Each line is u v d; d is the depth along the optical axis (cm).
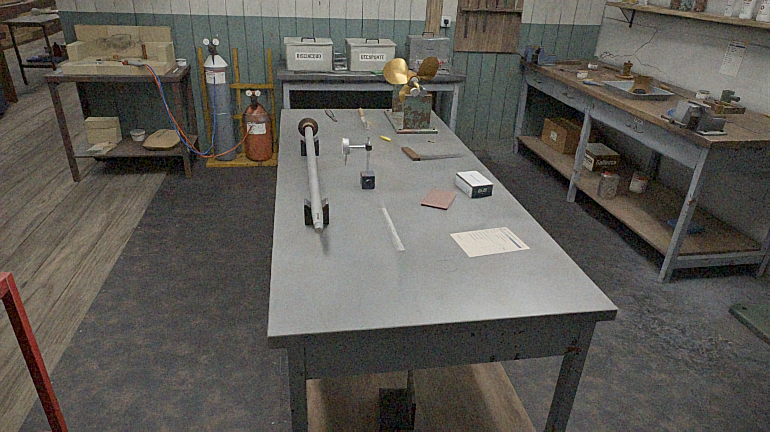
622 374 228.5
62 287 270.0
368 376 196.6
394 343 128.9
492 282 139.4
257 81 434.6
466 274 142.5
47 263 289.9
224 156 433.4
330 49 389.6
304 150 221.7
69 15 388.5
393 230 164.0
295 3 412.0
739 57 320.3
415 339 129.5
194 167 429.6
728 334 257.1
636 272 307.2
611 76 384.6
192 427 193.4
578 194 411.3
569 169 411.4
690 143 271.2
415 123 259.2
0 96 533.1
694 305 278.8
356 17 424.6
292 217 169.5
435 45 407.6
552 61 430.9
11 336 234.5
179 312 255.1
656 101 325.7
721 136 259.6
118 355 226.3
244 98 439.3
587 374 227.6
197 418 197.3
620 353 241.1
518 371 227.5
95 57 390.4
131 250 306.2
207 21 406.7
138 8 394.3
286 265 142.9
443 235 162.5
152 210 354.8
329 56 391.7
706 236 314.8
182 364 222.9
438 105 465.1
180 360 225.0
